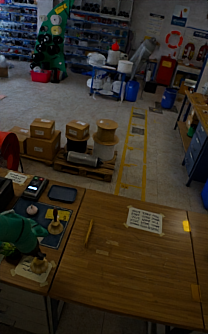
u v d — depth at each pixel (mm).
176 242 1143
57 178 2789
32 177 1404
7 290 916
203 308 867
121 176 3016
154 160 3478
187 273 998
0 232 467
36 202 1235
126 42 7263
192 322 817
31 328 1247
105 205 1299
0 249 962
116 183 2881
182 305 870
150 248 1092
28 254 721
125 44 7282
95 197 1342
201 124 2888
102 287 895
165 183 3029
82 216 1205
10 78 5964
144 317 816
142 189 2854
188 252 1099
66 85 6041
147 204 1356
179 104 6144
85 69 7643
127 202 1346
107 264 988
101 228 1156
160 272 987
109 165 2956
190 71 7006
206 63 3844
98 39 7365
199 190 3005
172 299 887
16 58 8206
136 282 933
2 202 1106
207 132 2581
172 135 4347
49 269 925
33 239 687
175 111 5580
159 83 7606
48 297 917
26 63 7685
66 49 7739
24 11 6997
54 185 1355
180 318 825
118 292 886
